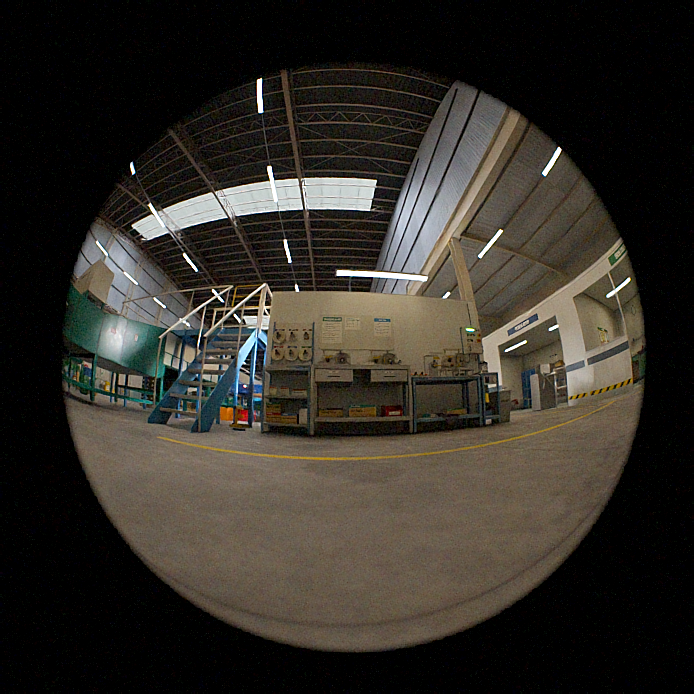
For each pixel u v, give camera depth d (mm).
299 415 3073
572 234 4594
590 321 3556
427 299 4002
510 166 3392
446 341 3843
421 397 3587
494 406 3338
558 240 5174
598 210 2569
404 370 3047
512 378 9927
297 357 3544
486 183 3779
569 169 2087
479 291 9837
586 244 4616
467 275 5636
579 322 3469
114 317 2020
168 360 3639
